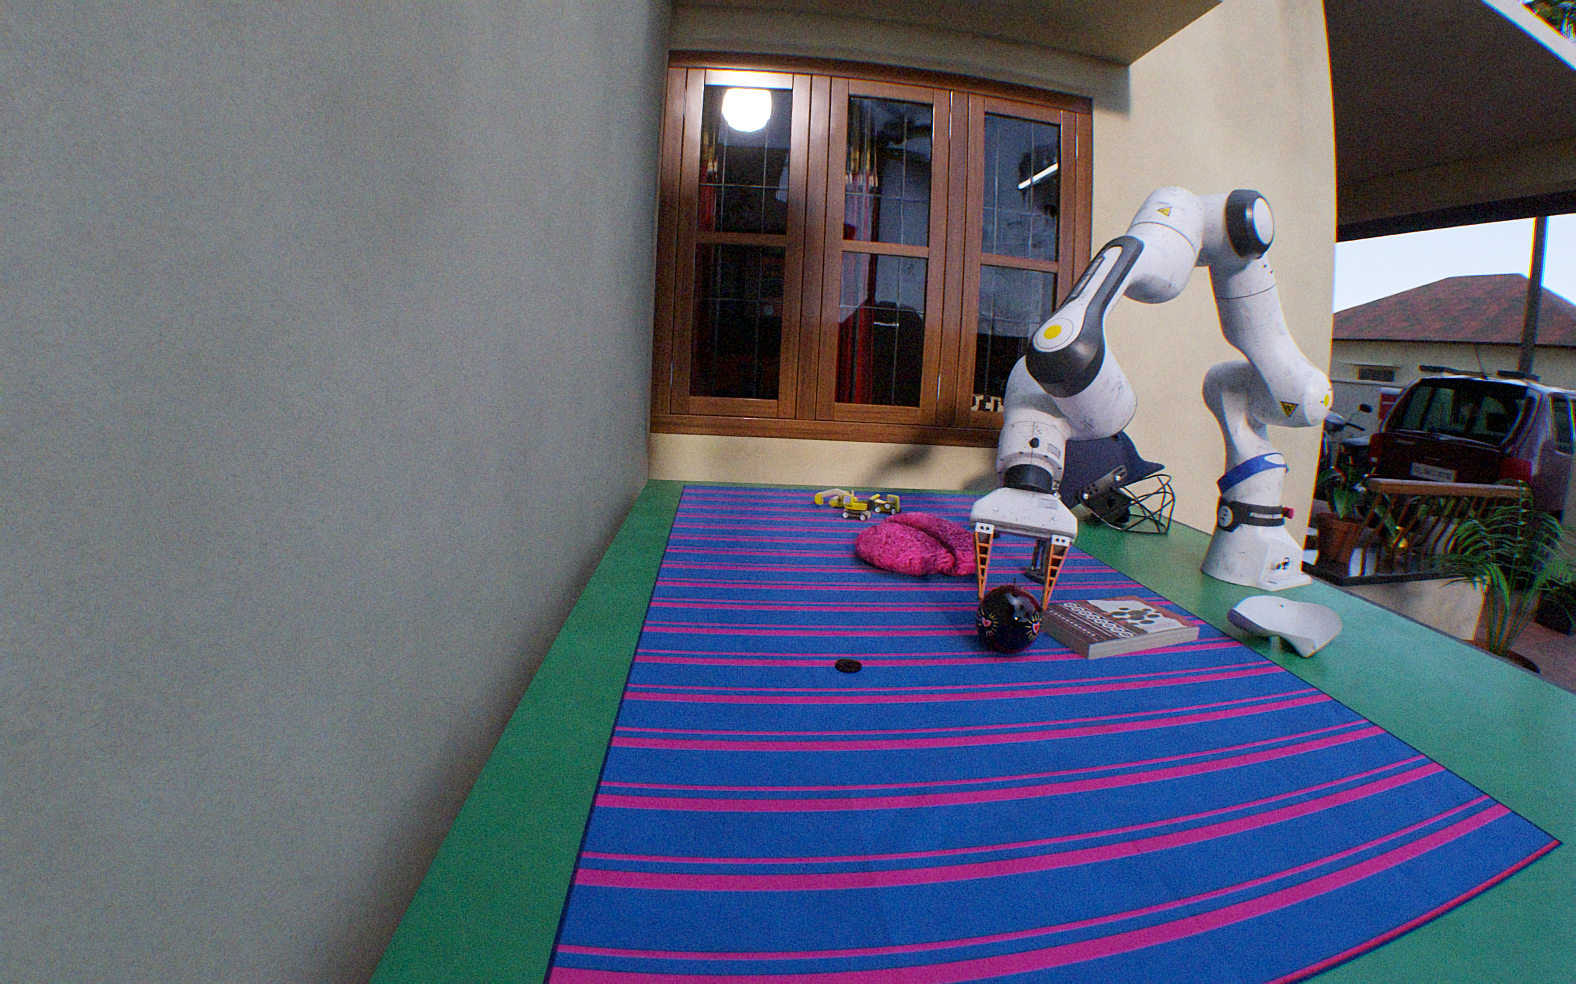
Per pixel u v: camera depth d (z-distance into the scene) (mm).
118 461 199
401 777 446
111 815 178
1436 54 1947
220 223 247
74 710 169
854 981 299
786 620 820
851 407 2024
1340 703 560
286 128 284
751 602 876
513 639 741
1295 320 2023
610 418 1338
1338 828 373
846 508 1373
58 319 164
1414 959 238
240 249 265
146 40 177
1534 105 1923
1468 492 1869
